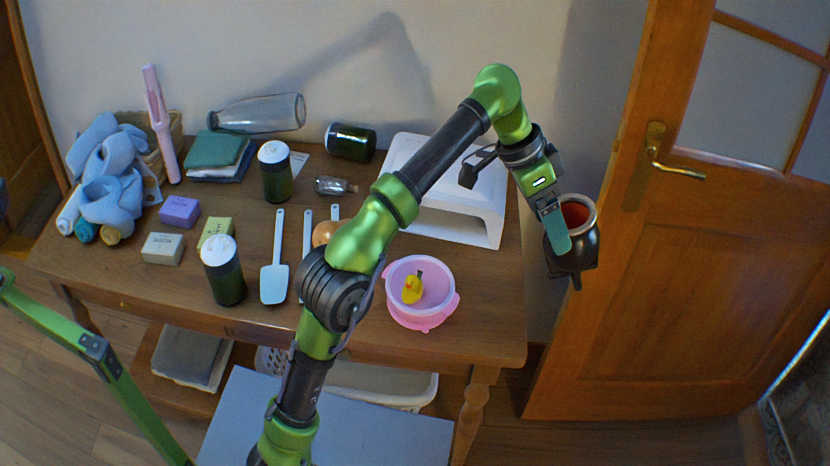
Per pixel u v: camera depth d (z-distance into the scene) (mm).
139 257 967
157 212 1068
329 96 1198
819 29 648
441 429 954
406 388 1438
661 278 1105
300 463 619
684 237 1022
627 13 966
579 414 1538
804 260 1008
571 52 1050
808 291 1079
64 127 1333
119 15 1075
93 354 494
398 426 955
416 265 940
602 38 1015
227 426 921
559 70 1083
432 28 1061
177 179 1123
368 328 887
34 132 2134
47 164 2295
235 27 1095
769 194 899
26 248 1964
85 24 1090
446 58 1103
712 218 967
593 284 1136
